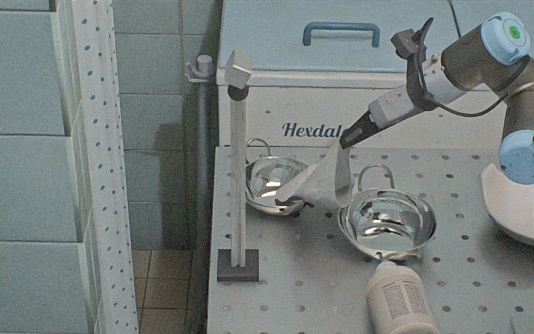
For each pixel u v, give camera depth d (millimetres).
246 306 1465
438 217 1628
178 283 2527
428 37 1866
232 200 1440
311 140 1853
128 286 1641
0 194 1201
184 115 2381
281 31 1874
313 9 1941
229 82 1314
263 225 1606
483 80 1291
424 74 1333
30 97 1122
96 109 1339
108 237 1466
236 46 1829
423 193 1677
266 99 1803
